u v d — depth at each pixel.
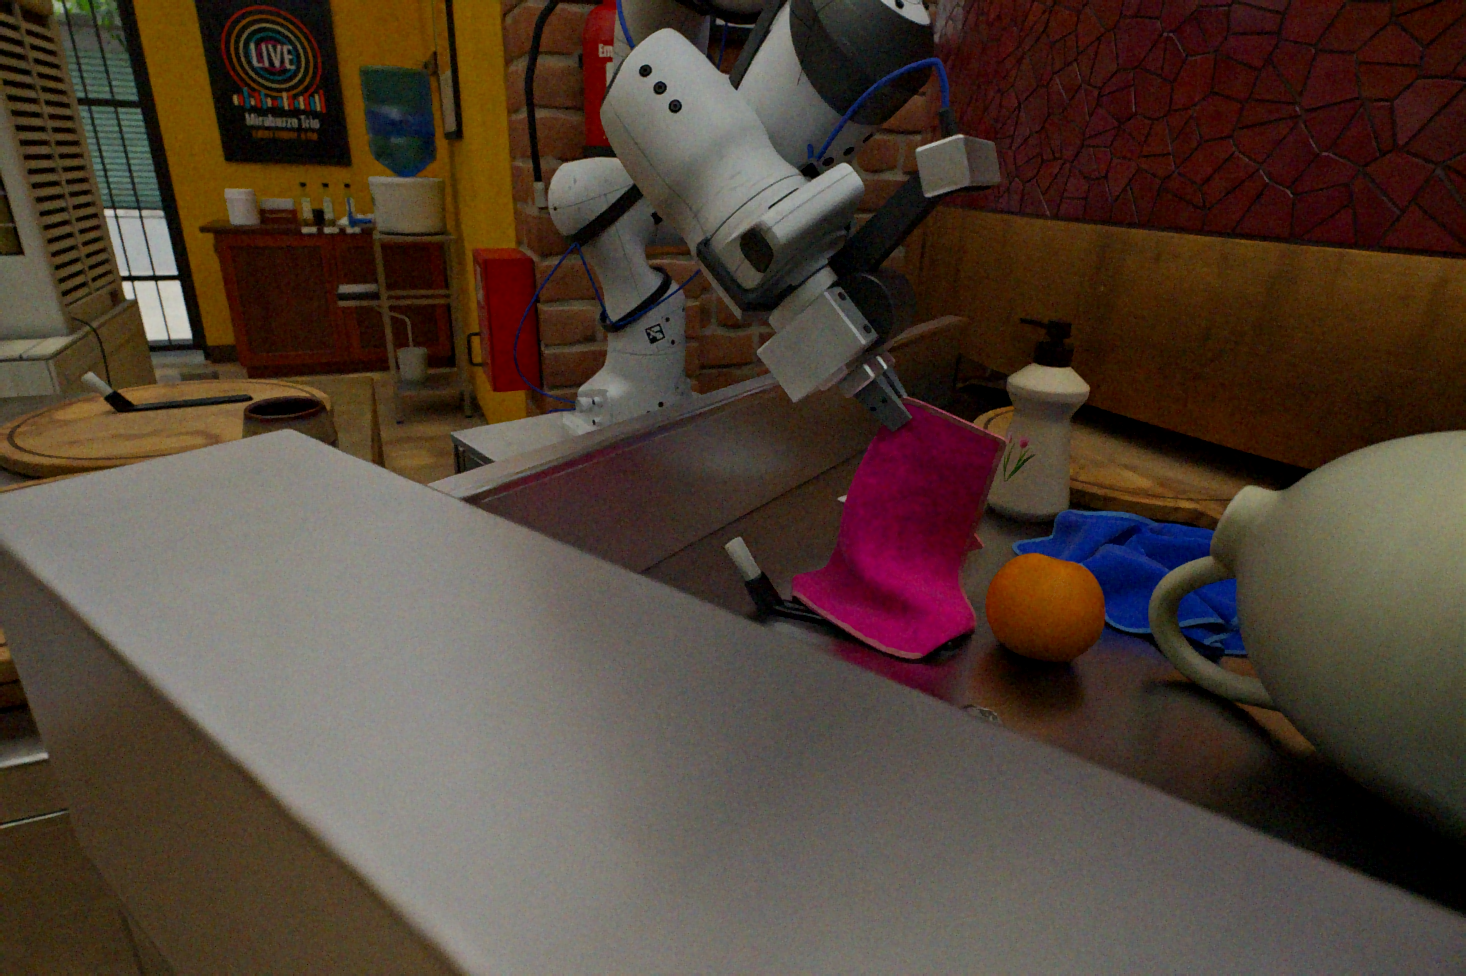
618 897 0.142
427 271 4.220
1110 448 0.849
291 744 0.175
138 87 3.891
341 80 4.132
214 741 0.177
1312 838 0.376
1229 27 0.710
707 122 0.472
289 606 0.228
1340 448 0.692
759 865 0.150
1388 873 0.359
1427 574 0.322
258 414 0.821
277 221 4.009
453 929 0.135
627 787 0.167
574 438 0.523
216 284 4.239
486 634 0.218
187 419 0.916
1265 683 0.402
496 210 2.305
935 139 1.214
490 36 2.031
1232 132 0.720
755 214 0.468
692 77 0.477
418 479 2.938
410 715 0.186
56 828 0.453
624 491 0.552
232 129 4.011
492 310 1.838
